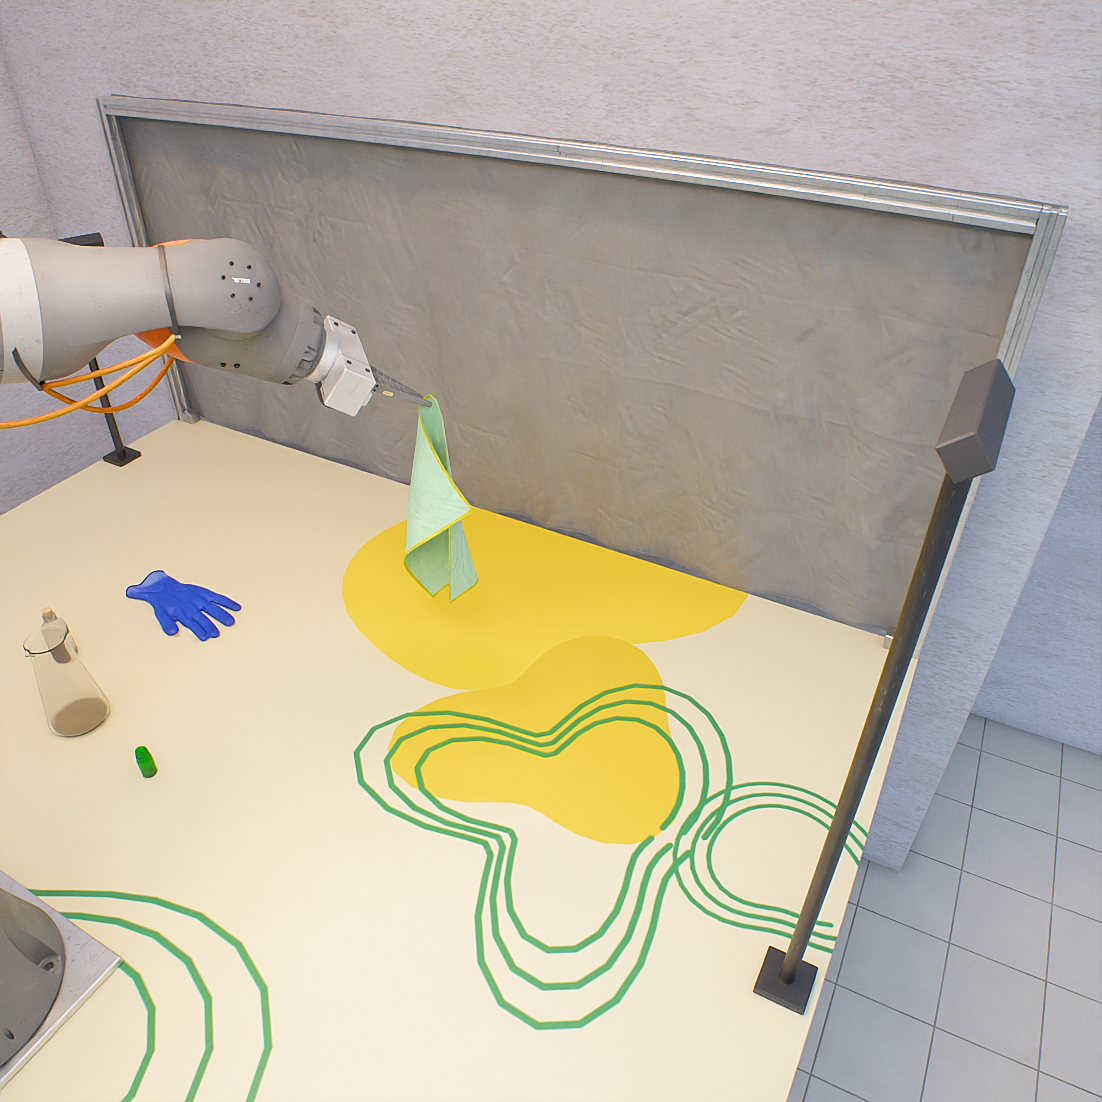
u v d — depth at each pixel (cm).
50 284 76.9
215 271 83.7
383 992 97.7
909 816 184.9
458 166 140.1
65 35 179.8
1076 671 213.3
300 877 109.6
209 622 147.5
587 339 146.4
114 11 170.3
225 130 160.0
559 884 109.2
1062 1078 158.1
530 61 137.3
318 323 96.9
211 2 158.8
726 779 122.7
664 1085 89.7
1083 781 215.5
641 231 131.0
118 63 177.1
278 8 153.0
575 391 153.2
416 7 141.2
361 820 116.8
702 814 117.9
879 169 122.1
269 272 88.7
